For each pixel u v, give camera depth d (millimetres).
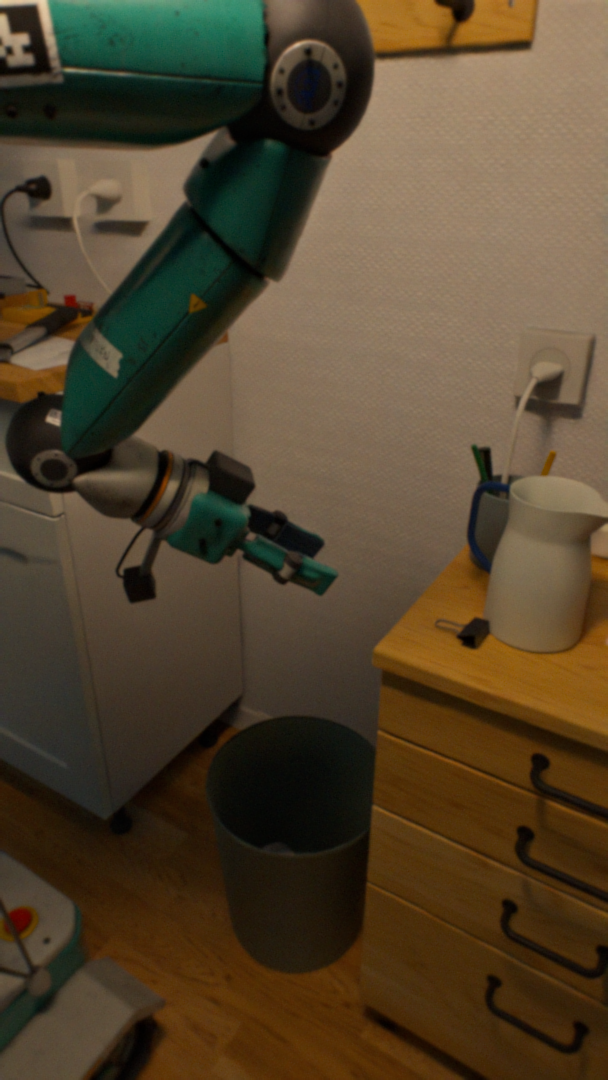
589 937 717
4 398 857
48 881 1210
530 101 819
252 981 1064
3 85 341
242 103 370
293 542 646
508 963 794
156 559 1131
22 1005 845
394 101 895
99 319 464
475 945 811
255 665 1449
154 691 1213
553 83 801
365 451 1116
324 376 1102
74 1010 875
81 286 1294
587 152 809
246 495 565
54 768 1209
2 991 832
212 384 1144
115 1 337
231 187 404
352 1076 954
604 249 838
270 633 1389
